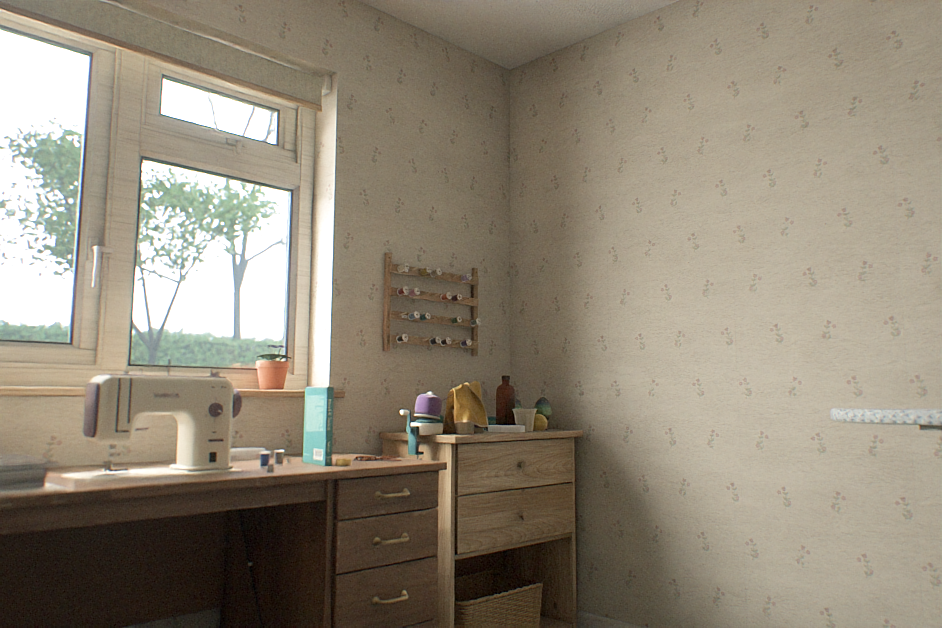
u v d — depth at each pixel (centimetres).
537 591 282.0
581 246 312.8
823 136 246.5
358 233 281.6
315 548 196.5
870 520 226.2
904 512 220.0
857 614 226.4
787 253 251.4
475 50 332.7
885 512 223.6
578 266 312.9
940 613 211.4
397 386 288.5
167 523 217.8
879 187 233.0
